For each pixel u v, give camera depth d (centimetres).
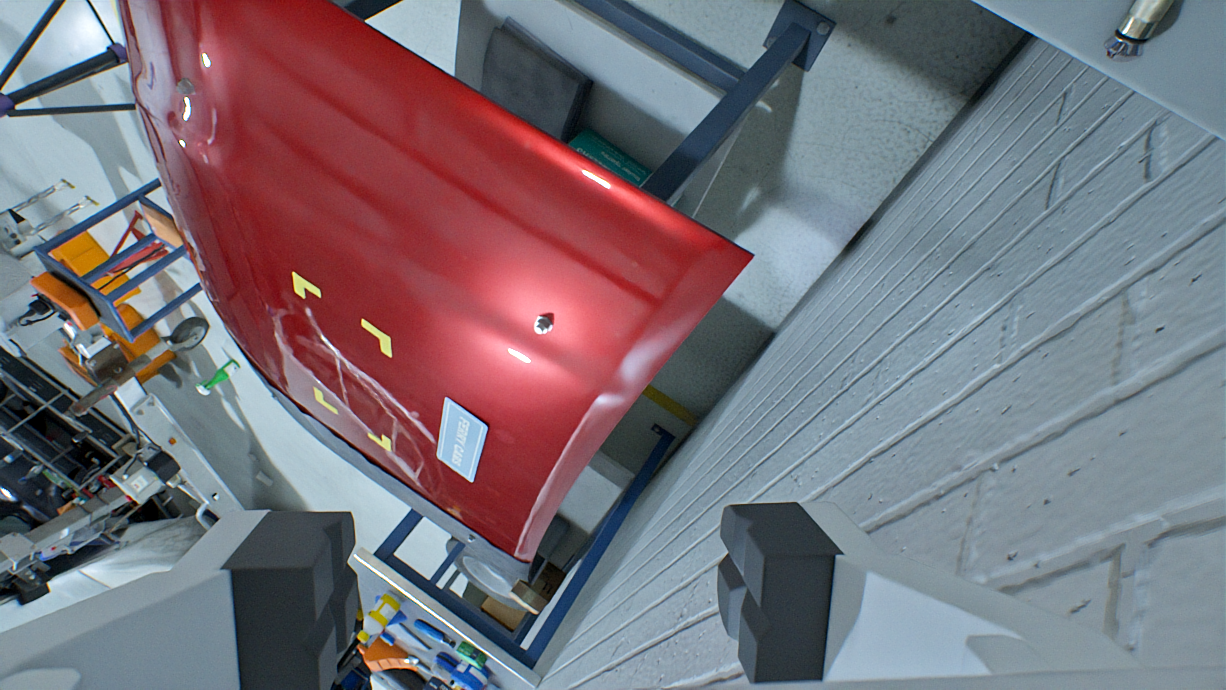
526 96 126.0
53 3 172.8
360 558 185.6
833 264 153.1
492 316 80.1
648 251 64.4
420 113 66.9
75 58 274.8
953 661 6.8
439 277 80.4
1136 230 39.5
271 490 652.9
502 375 86.5
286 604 7.3
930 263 77.8
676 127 118.8
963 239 71.4
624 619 120.0
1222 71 27.7
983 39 110.2
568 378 80.4
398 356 96.8
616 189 63.0
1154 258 36.0
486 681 197.6
